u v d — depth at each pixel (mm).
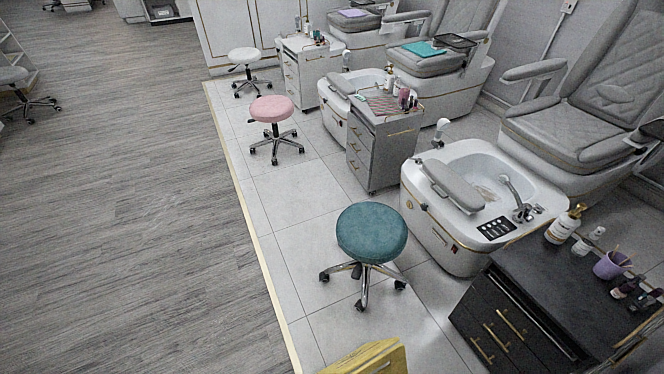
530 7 2391
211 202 2121
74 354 1407
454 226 1404
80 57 4236
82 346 1432
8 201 2153
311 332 1466
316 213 2033
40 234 1930
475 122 2852
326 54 2680
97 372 1351
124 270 1730
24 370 1360
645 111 1533
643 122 1516
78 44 4646
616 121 1643
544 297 931
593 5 2025
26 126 2898
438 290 1617
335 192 2179
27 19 5750
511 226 1384
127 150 2590
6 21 5664
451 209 1476
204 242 1868
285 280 1672
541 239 1091
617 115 1623
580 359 877
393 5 3097
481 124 2825
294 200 2125
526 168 1697
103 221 2004
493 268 1097
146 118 2981
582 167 1450
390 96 1919
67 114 3059
